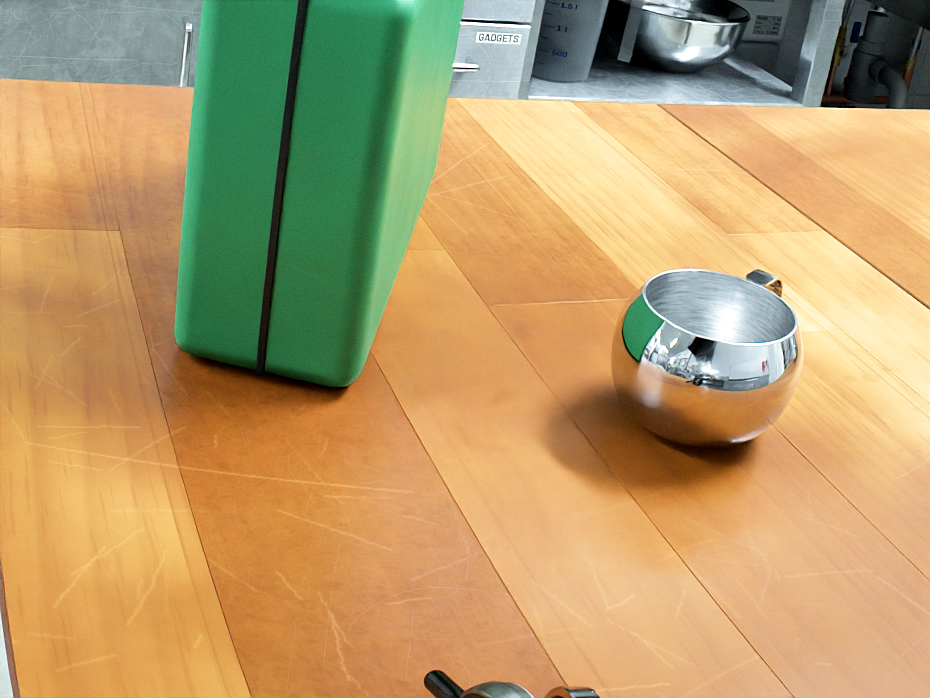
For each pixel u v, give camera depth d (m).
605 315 0.669
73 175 0.716
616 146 0.937
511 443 0.533
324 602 0.409
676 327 0.530
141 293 0.600
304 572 0.423
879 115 1.137
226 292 0.533
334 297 0.529
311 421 0.522
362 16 0.497
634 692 0.386
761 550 0.478
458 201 0.787
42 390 0.499
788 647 0.418
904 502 0.523
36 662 0.342
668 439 0.543
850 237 0.833
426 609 0.415
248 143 0.514
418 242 0.719
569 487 0.507
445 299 0.656
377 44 0.499
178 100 0.870
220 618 0.389
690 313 0.596
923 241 0.845
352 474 0.490
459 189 0.806
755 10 2.676
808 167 0.962
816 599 0.448
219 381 0.538
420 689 0.373
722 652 0.412
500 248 0.730
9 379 0.500
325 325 0.533
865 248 0.817
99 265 0.618
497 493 0.494
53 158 0.733
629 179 0.875
